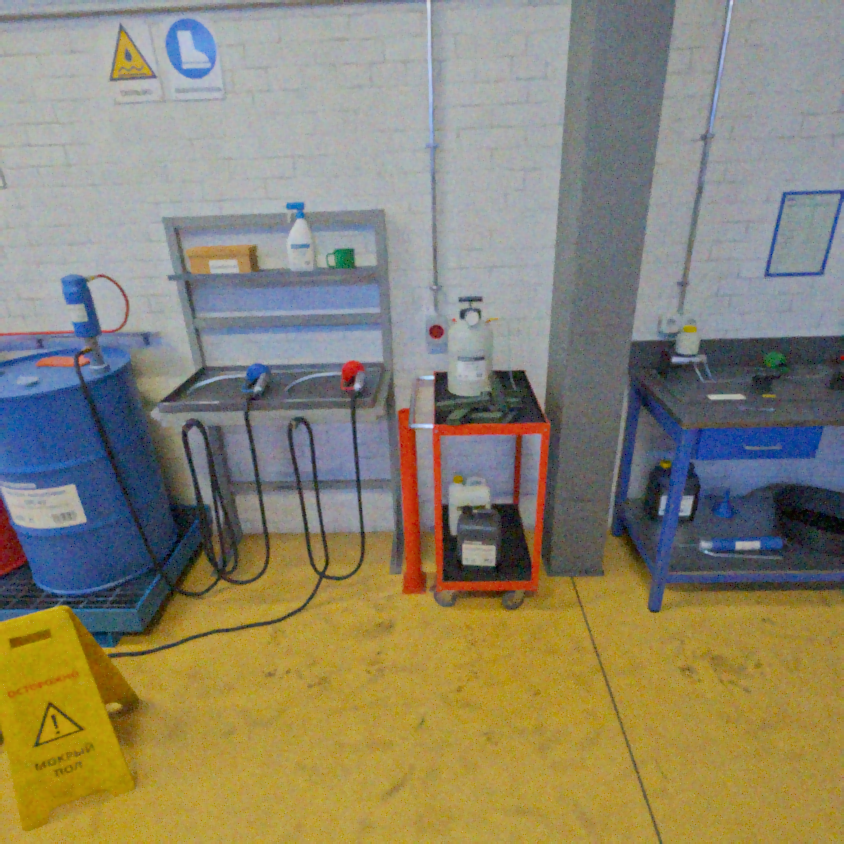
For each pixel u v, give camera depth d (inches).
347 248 85.95
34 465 77.42
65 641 61.81
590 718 73.00
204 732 73.10
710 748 68.69
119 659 84.87
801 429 75.09
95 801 65.39
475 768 67.42
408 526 91.47
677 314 90.64
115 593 87.30
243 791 65.86
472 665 81.51
